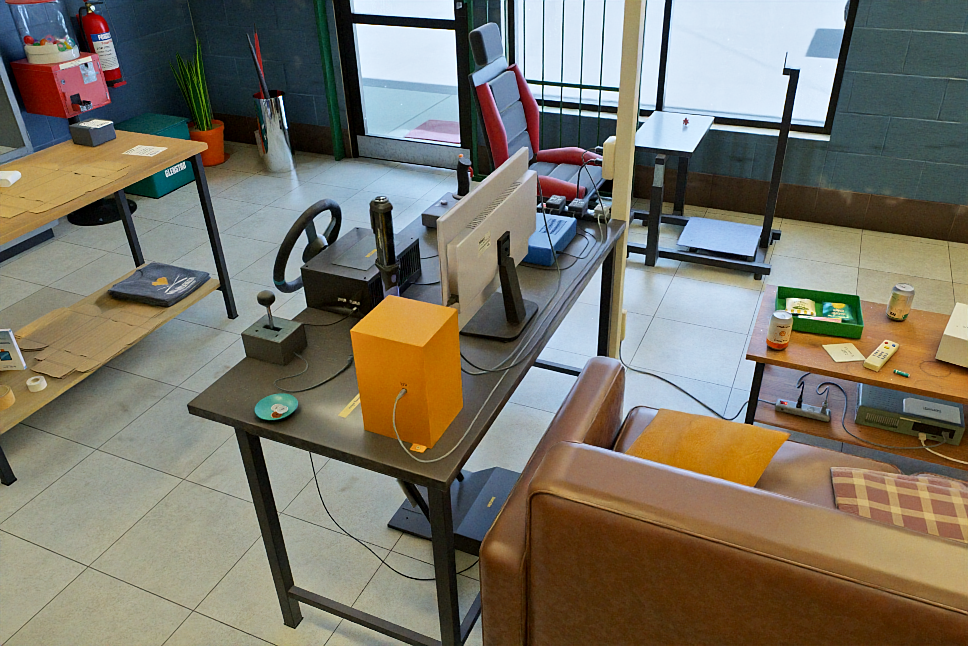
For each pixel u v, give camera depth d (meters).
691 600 1.392
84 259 4.031
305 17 4.822
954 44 3.518
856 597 1.248
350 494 2.525
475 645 2.040
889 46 3.625
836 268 3.734
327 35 4.799
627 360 3.127
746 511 1.365
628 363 3.109
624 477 1.445
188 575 2.262
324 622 2.113
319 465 2.647
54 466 2.679
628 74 2.272
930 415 2.434
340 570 2.263
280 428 1.656
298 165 5.129
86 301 3.288
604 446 2.011
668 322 3.362
